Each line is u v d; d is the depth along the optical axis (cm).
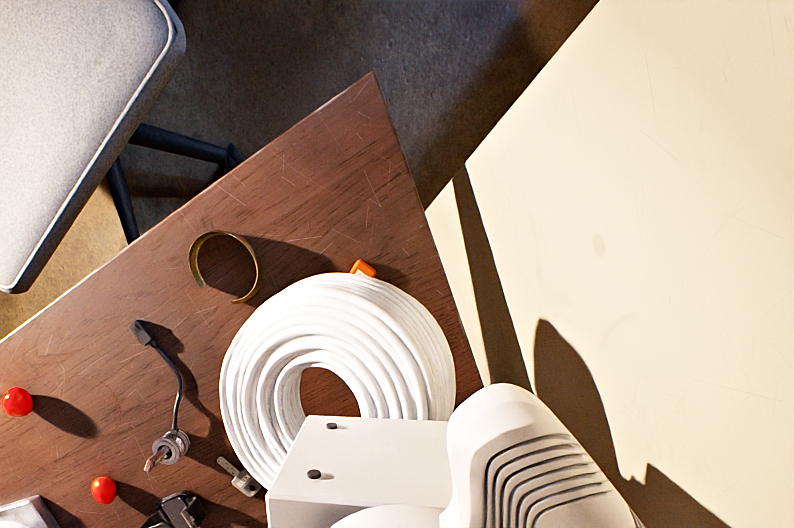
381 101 28.9
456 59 79.6
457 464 10.7
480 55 78.9
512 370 41.9
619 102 14.0
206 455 43.3
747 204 11.1
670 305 15.7
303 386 38.8
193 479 44.9
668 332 16.4
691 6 10.3
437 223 47.7
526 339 33.8
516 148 22.4
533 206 23.2
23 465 46.7
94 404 42.2
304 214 32.6
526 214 24.5
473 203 32.9
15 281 65.4
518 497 10.5
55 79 51.5
